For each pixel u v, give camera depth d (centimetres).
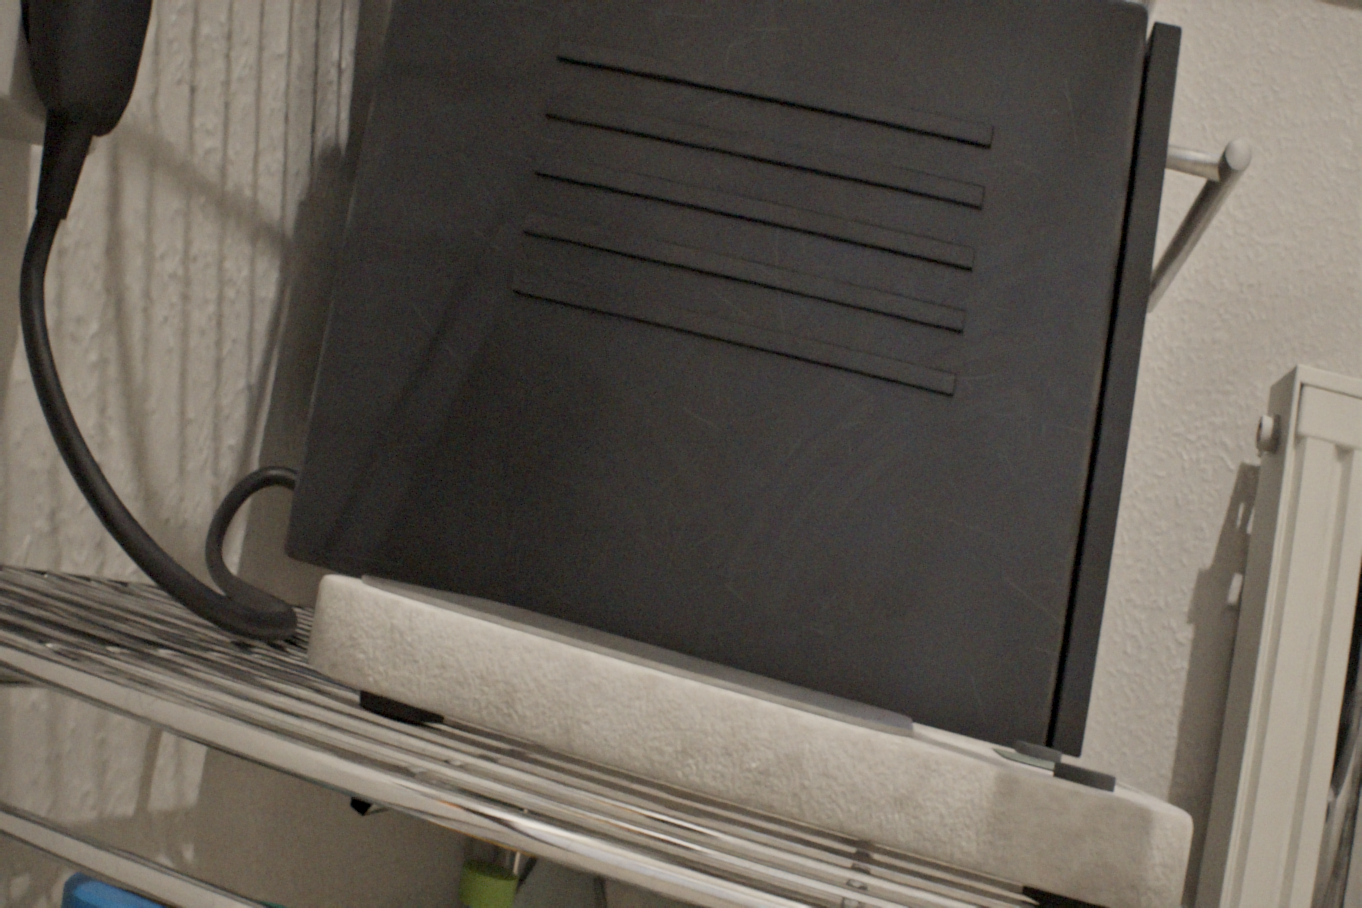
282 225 59.8
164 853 57.7
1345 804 20.8
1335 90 98.5
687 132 54.2
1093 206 51.6
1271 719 85.6
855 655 51.4
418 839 90.8
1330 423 86.8
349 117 64.5
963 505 51.3
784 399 52.8
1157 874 27.1
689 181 54.3
